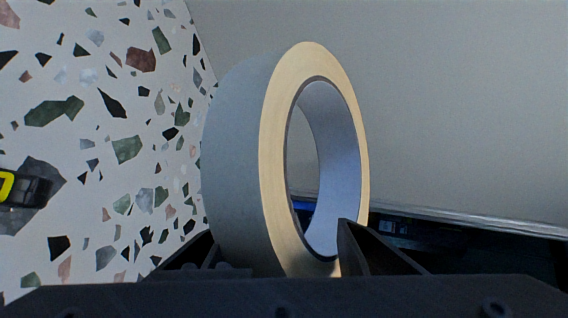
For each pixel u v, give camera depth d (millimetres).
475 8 466
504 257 9057
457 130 645
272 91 102
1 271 349
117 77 466
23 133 355
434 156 720
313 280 63
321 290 61
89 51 420
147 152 539
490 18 471
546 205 741
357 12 518
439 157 718
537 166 659
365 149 181
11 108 342
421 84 587
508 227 796
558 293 59
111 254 488
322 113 168
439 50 529
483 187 753
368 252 121
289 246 104
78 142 418
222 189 100
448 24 493
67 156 406
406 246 5322
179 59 594
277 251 98
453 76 557
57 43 380
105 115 453
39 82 366
